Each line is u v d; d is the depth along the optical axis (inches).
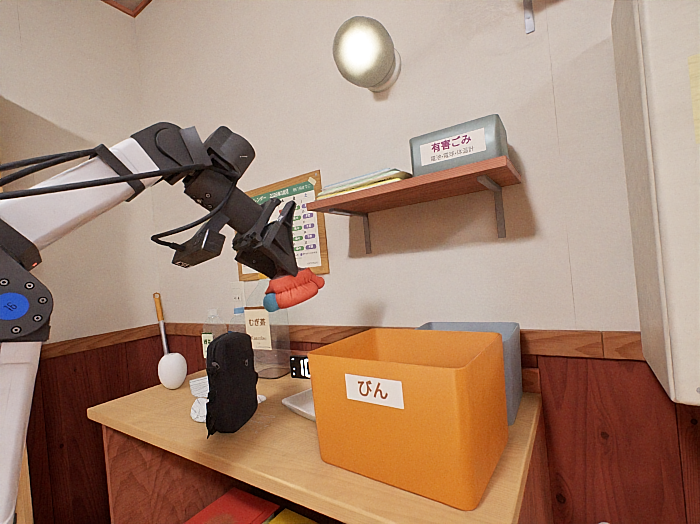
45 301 13.56
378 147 35.34
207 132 50.85
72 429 48.50
